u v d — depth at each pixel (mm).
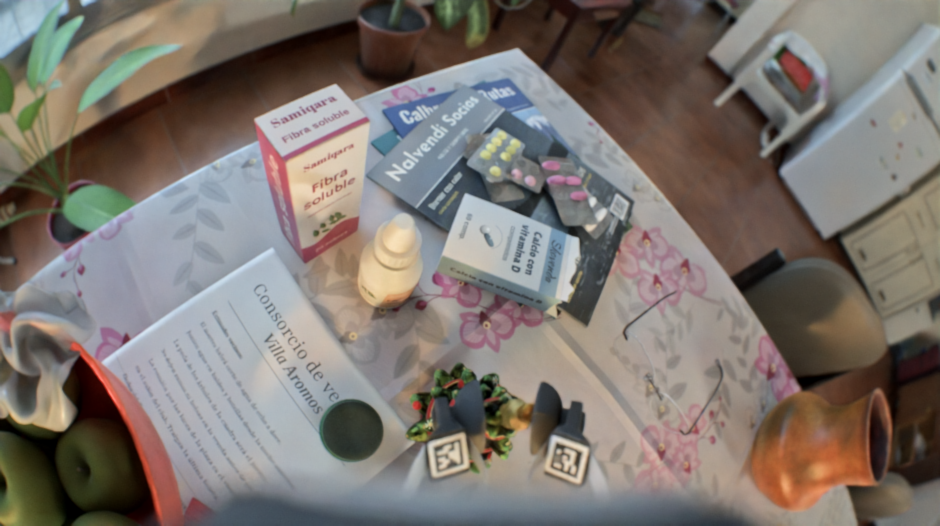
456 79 495
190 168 1110
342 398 298
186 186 329
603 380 371
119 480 157
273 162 226
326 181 254
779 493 300
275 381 288
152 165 1072
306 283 330
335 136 221
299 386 292
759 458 345
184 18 968
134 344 261
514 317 373
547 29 2059
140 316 272
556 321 384
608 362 381
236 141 1199
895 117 1291
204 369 273
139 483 172
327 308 327
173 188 324
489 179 417
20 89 618
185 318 284
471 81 501
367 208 378
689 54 2669
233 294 306
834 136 1755
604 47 2176
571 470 151
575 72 1922
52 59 551
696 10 3225
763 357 452
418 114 438
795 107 1971
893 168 1451
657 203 507
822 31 1787
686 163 1884
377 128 423
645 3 2880
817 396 341
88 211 486
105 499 145
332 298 332
